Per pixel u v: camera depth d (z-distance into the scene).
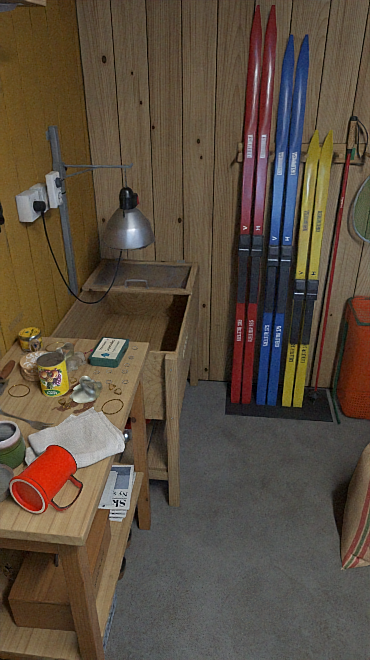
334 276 2.422
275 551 1.852
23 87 1.553
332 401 2.642
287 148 2.111
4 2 1.042
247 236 2.225
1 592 1.381
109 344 1.500
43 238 1.775
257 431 2.449
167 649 1.548
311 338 2.613
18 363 1.464
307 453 2.309
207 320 2.637
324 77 1.996
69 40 1.930
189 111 2.124
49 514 0.975
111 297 2.556
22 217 1.561
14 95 1.495
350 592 1.707
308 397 2.679
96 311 2.360
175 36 1.988
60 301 1.982
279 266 2.282
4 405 1.286
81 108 2.117
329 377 2.723
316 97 2.036
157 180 2.291
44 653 1.238
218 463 2.258
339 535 1.911
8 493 0.990
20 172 1.562
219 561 1.817
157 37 1.998
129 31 2.000
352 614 1.639
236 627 1.605
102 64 2.073
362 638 1.571
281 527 1.946
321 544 1.876
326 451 2.320
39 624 1.281
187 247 2.441
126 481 1.704
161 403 1.815
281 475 2.189
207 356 2.754
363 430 2.448
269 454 2.306
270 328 2.433
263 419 2.530
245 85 2.046
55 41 1.790
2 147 1.437
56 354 1.318
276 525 1.955
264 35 1.949
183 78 2.062
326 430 2.451
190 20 1.954
